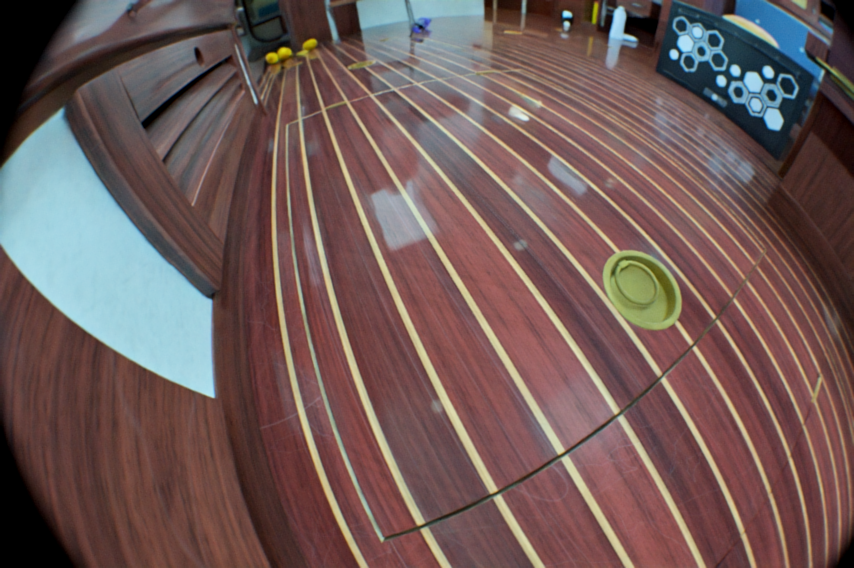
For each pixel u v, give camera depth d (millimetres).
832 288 208
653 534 126
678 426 171
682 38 591
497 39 913
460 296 246
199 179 190
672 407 180
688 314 225
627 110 488
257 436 173
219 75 261
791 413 144
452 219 297
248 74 445
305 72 789
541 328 227
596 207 305
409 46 858
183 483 71
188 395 108
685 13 497
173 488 63
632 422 179
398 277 259
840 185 142
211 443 107
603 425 192
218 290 205
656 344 212
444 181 334
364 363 216
